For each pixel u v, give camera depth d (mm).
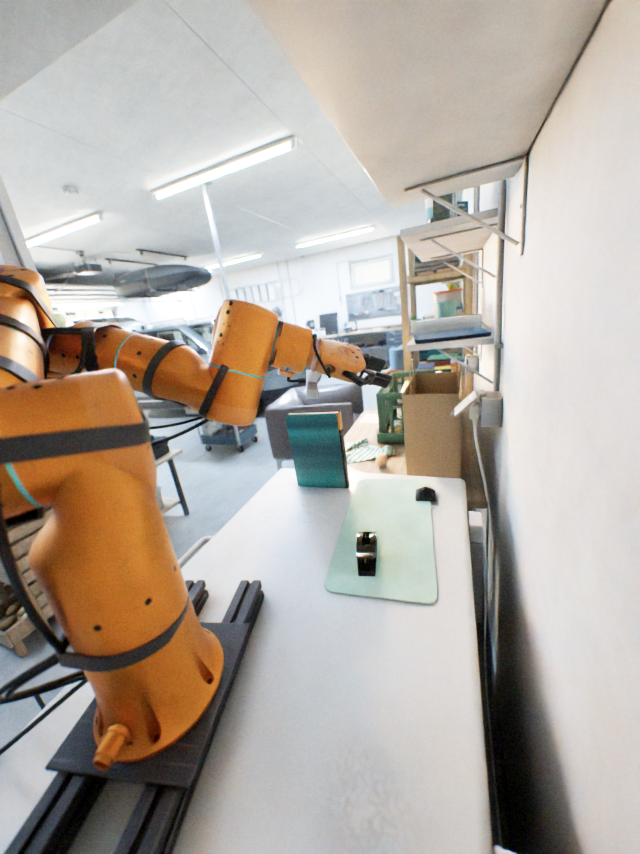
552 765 434
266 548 735
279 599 596
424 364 2289
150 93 1835
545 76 331
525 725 602
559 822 407
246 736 404
